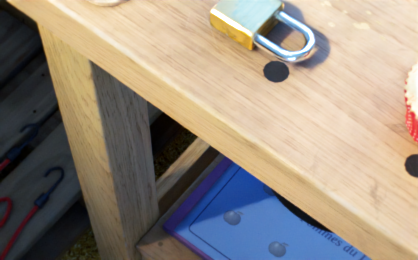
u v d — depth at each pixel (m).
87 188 1.122
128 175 1.059
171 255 1.214
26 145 1.465
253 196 1.243
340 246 1.204
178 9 0.656
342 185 0.583
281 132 0.603
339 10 0.656
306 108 0.613
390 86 0.622
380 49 0.638
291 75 0.627
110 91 0.891
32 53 1.514
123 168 1.034
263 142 0.599
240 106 0.613
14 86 1.501
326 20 0.651
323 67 0.630
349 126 0.606
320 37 0.643
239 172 1.262
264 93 0.619
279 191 0.628
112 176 1.022
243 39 0.629
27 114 1.447
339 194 0.579
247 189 1.249
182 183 1.315
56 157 1.406
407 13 0.655
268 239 1.210
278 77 0.625
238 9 0.631
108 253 1.293
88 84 0.862
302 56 0.619
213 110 0.612
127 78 0.667
